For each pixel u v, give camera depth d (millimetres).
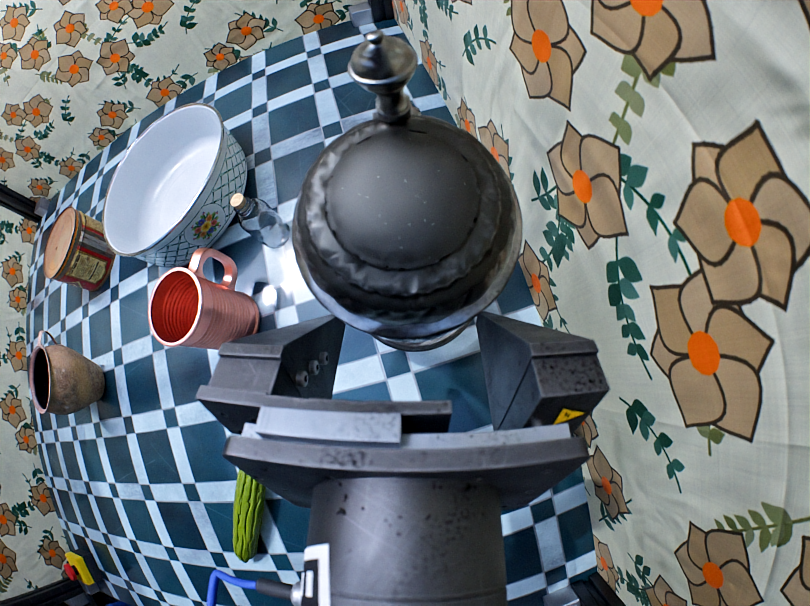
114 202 347
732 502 81
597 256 194
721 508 88
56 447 354
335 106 425
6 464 239
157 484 331
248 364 98
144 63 372
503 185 101
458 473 71
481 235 97
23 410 352
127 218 376
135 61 355
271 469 77
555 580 268
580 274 224
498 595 57
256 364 98
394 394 337
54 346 284
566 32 126
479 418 324
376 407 83
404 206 92
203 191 313
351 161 98
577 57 130
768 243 63
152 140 369
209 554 305
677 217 111
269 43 472
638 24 79
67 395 273
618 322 187
